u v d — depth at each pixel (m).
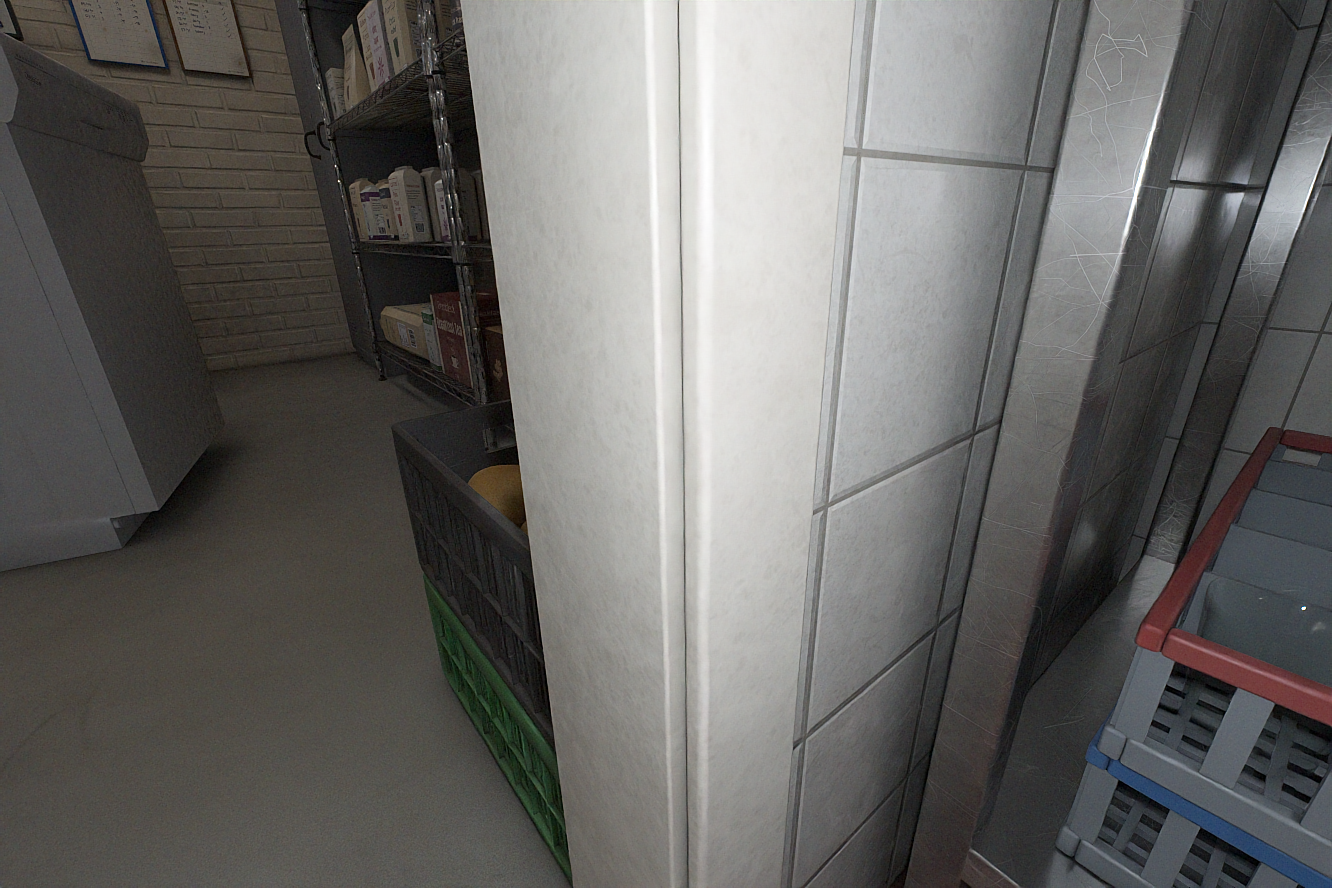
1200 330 0.705
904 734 0.434
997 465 0.321
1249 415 0.690
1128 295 0.271
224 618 0.921
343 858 0.564
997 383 0.358
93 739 0.704
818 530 0.273
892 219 0.240
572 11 0.171
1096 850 0.381
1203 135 0.486
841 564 0.297
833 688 0.333
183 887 0.542
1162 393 0.672
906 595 0.362
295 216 2.590
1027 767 0.463
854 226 0.226
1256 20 0.489
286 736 0.702
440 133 1.265
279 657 0.833
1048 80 0.291
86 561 1.092
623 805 0.302
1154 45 0.231
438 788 0.633
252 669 0.812
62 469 1.055
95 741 0.701
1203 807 0.323
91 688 0.784
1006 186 0.294
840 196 0.215
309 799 0.624
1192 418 0.677
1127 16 0.235
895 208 0.239
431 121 1.958
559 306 0.222
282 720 0.725
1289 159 0.570
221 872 0.554
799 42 0.164
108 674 0.808
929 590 0.384
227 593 0.985
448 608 0.657
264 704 0.751
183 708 0.747
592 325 0.206
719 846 0.270
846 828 0.412
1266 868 0.312
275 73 2.413
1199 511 0.709
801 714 0.316
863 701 0.366
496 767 0.656
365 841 0.579
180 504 1.315
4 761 0.677
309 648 0.850
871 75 0.207
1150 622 0.324
